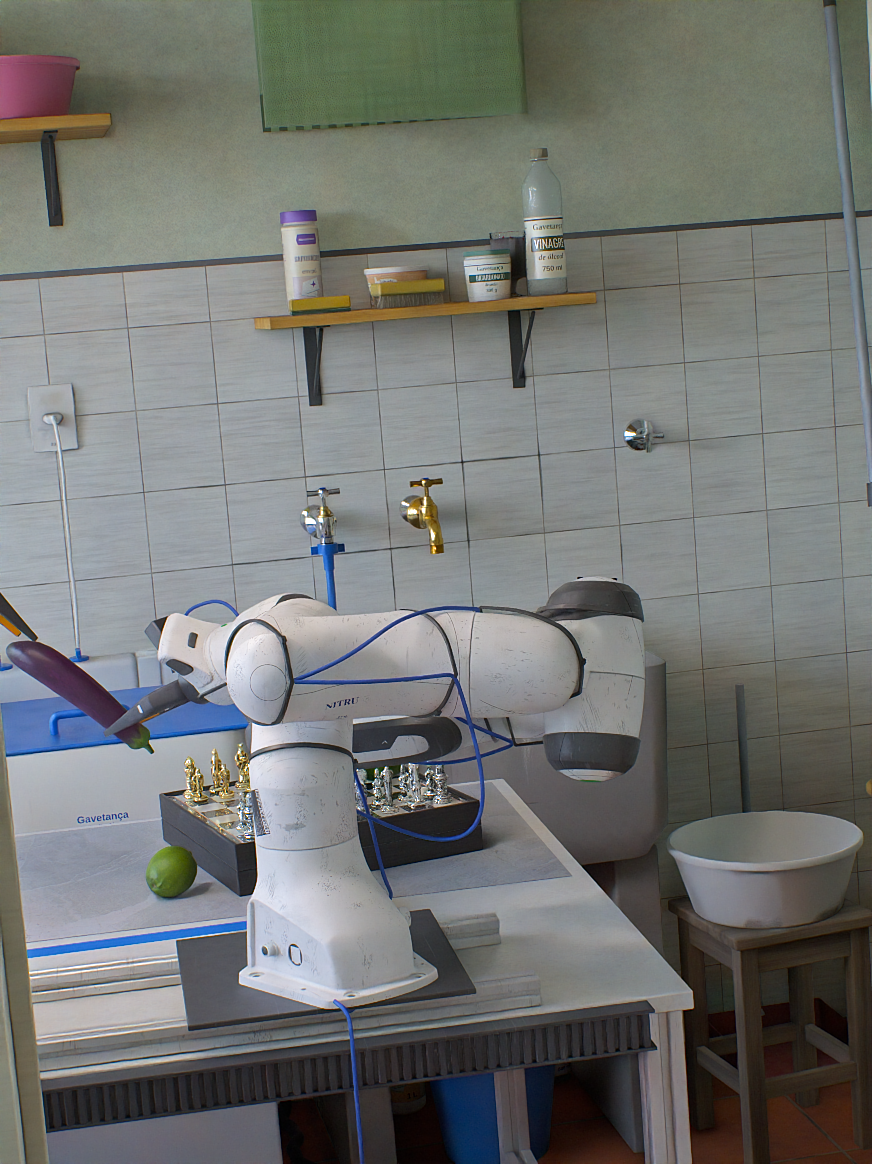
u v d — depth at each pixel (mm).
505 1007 2186
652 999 2198
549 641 2161
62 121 3510
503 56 3803
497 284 3761
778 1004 4199
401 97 3772
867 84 4060
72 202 3782
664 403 4054
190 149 3813
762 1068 3571
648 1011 2166
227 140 3825
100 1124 2087
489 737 2388
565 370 4006
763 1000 4249
